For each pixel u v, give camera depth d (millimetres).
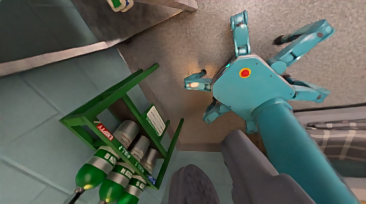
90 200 574
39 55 444
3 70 369
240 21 467
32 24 479
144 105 1005
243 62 529
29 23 472
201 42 764
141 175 648
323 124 747
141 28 594
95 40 703
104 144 537
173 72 939
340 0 526
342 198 265
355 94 717
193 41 772
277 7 587
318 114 748
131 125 678
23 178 410
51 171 471
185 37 770
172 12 522
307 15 577
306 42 457
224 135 1208
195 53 813
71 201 428
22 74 439
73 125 496
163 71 956
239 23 472
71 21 605
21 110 425
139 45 880
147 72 789
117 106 661
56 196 474
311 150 360
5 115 395
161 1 292
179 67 902
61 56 502
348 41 594
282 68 519
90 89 641
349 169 797
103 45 681
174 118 1248
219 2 630
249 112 671
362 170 773
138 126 711
